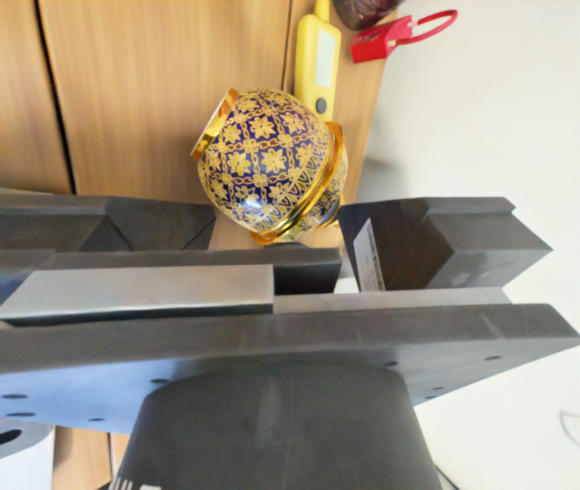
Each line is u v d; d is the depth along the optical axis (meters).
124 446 0.191
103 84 0.114
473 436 0.234
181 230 0.097
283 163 0.107
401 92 0.252
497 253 0.056
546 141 0.178
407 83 0.247
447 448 0.254
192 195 0.157
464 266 0.059
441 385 0.061
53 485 0.166
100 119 0.118
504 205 0.064
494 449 0.223
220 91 0.146
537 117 0.181
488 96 0.200
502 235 0.059
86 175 0.121
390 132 0.266
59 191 0.117
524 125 0.186
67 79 0.107
